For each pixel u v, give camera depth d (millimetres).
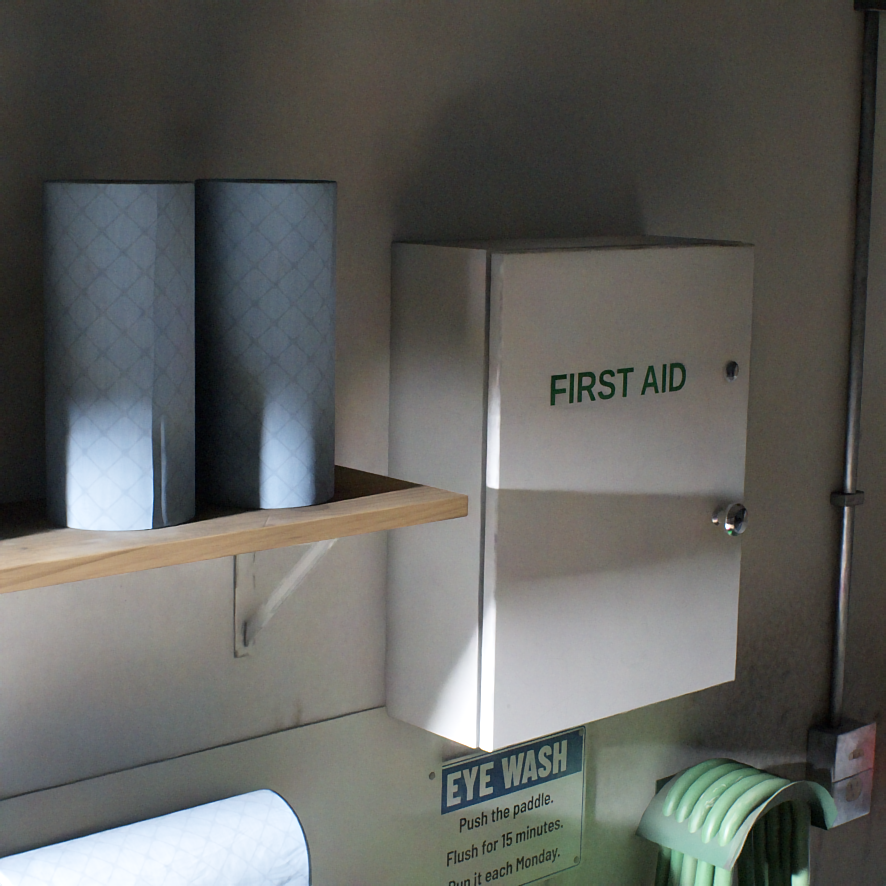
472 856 1868
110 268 1318
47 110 1427
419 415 1679
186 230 1353
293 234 1413
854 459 2201
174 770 1595
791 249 2096
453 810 1839
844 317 2185
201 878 1459
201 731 1614
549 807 1938
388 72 1656
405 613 1722
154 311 1335
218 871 1471
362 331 1678
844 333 2189
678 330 1749
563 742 1938
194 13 1507
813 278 2132
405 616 1723
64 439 1351
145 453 1347
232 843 1490
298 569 1556
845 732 2223
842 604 2231
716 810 1983
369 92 1645
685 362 1762
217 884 1468
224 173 1550
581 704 1727
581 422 1674
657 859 2045
